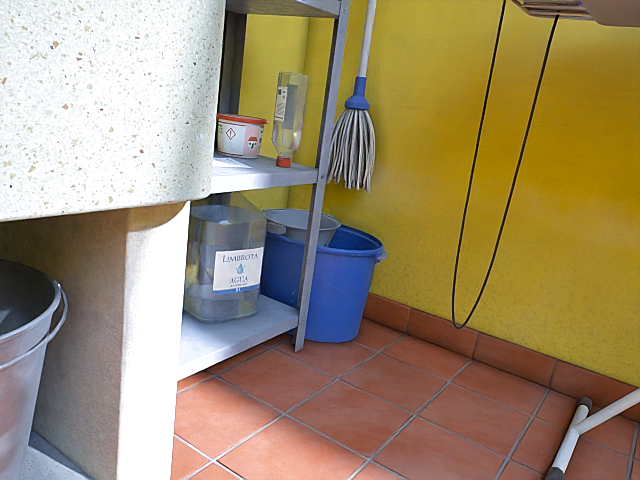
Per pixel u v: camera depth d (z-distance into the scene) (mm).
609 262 1244
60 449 761
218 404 1095
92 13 441
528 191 1322
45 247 706
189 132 558
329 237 1476
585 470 1048
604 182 1226
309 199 1698
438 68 1404
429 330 1515
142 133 511
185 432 995
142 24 481
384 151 1526
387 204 1545
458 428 1128
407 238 1525
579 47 1215
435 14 1389
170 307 684
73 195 469
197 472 901
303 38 1605
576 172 1256
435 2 1384
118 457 681
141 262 626
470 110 1373
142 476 722
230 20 1332
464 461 1023
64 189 460
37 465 728
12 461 601
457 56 1372
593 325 1283
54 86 431
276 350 1357
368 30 1431
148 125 514
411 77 1450
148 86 503
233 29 1348
